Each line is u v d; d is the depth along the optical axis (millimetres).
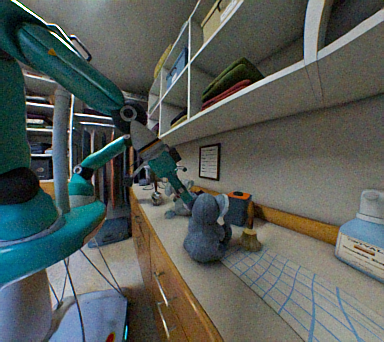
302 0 292
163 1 643
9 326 349
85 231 363
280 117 473
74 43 890
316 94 276
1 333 341
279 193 496
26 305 374
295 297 180
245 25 360
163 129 1046
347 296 183
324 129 348
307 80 232
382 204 205
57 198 400
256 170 595
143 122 227
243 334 140
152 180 2168
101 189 1725
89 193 564
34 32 130
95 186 1311
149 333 582
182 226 486
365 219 223
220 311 173
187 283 233
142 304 755
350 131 291
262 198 566
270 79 261
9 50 135
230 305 182
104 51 1019
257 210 561
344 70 193
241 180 674
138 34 876
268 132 534
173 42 974
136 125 208
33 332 404
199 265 285
